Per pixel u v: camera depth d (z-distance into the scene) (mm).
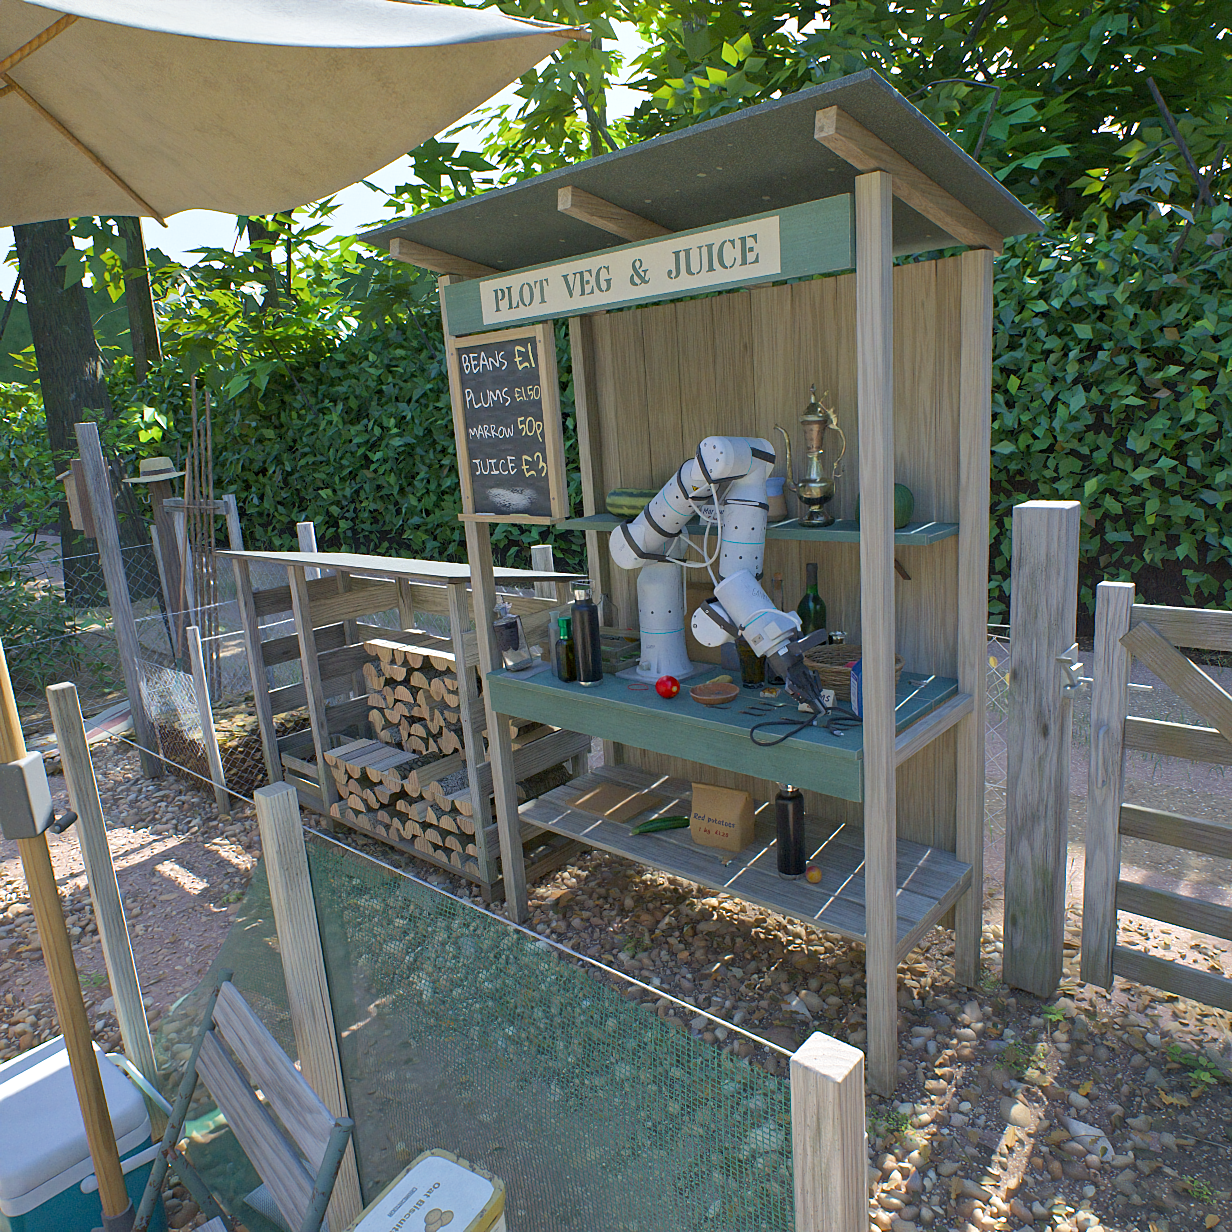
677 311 2682
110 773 4588
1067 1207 1804
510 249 2430
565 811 2875
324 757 3641
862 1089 747
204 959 2872
